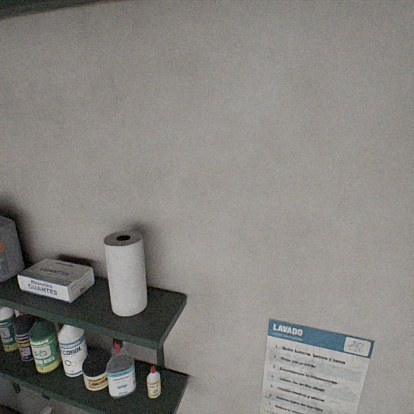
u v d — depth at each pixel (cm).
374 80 57.7
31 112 88.3
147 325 75.6
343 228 68.6
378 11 54.2
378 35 55.3
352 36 56.7
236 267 81.4
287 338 82.7
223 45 64.9
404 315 70.1
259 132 68.2
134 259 75.1
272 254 76.6
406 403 77.1
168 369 103.5
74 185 91.5
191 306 91.0
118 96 77.2
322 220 69.6
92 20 73.1
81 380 97.6
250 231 76.6
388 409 79.4
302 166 67.3
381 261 68.0
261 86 65.0
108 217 91.0
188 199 79.8
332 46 58.3
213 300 87.5
